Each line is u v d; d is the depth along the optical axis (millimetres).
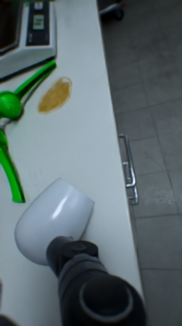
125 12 1760
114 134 246
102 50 326
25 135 309
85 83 307
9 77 404
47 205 157
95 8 387
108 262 187
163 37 1454
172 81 1260
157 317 805
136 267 177
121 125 1267
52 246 102
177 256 861
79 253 84
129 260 181
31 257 147
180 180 988
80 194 166
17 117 337
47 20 373
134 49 1520
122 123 1270
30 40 343
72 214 158
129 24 1671
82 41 358
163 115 1181
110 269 183
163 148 1093
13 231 242
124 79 1428
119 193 211
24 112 336
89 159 244
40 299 196
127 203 205
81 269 68
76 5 420
